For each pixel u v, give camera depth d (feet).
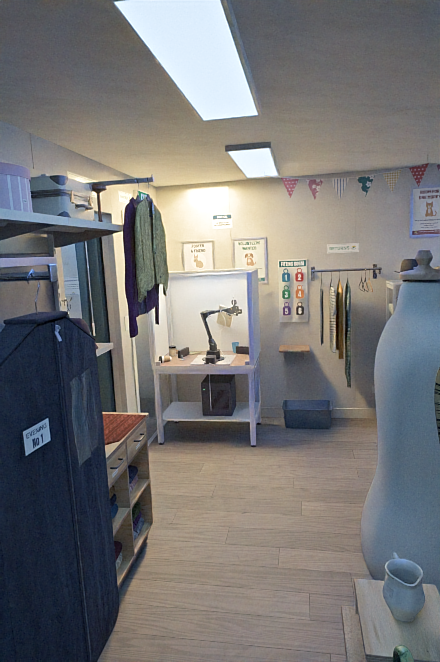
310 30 4.996
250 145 10.070
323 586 8.005
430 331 3.103
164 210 15.745
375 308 15.100
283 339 15.796
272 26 4.866
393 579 2.642
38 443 3.556
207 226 15.587
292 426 15.120
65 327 4.014
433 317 3.243
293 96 7.121
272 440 14.266
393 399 3.295
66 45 5.074
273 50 5.451
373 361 15.401
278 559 8.760
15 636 3.350
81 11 4.394
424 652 2.479
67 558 3.984
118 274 12.361
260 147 10.042
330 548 9.008
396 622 2.684
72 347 4.129
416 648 2.506
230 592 7.968
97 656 4.615
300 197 14.914
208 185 15.350
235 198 15.271
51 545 3.744
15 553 3.354
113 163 11.508
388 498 3.530
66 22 4.583
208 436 14.816
